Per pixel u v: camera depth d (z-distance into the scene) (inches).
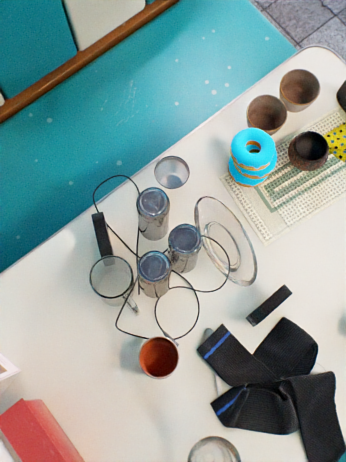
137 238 46.96
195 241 40.26
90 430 42.79
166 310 45.42
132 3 62.30
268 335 44.77
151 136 60.95
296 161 47.26
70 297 45.64
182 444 42.57
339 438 42.57
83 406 43.27
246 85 62.84
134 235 47.20
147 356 44.33
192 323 45.15
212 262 46.60
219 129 50.08
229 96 62.43
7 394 43.47
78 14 57.96
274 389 43.61
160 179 48.31
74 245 46.89
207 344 44.03
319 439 42.63
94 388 43.65
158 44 64.21
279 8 88.59
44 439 37.06
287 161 49.13
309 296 45.88
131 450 42.42
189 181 48.64
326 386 43.47
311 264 46.64
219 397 43.08
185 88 62.65
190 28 64.85
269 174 48.77
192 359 44.34
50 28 56.81
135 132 61.06
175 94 62.43
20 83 59.98
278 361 43.93
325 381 43.38
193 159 49.23
